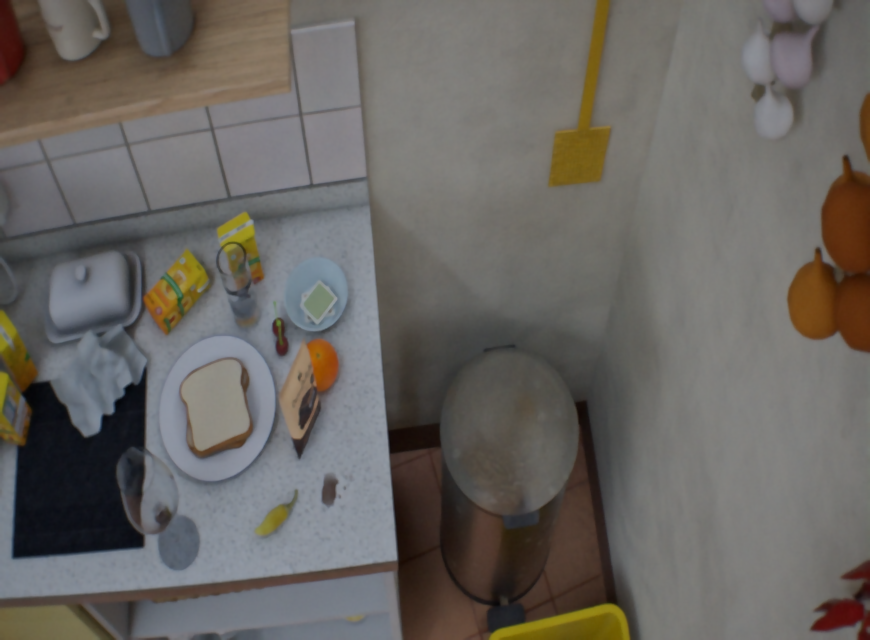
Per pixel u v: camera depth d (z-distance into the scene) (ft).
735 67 3.743
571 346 6.751
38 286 4.895
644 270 5.476
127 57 3.382
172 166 4.636
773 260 3.544
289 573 4.280
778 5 2.770
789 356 3.455
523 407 5.852
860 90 2.682
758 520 3.886
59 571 4.250
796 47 2.859
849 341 2.509
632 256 5.723
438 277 5.836
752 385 3.875
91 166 4.523
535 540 6.238
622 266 5.991
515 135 4.915
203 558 4.300
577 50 4.485
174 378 4.616
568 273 6.007
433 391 6.974
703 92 4.173
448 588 7.255
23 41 3.381
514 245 5.687
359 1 4.068
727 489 4.276
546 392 5.924
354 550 4.327
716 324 4.288
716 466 4.420
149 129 4.403
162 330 4.763
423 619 7.155
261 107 4.426
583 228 5.648
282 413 4.603
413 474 7.636
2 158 4.343
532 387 5.923
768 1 2.793
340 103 4.493
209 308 4.838
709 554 4.596
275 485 4.452
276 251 4.976
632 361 5.926
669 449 5.223
